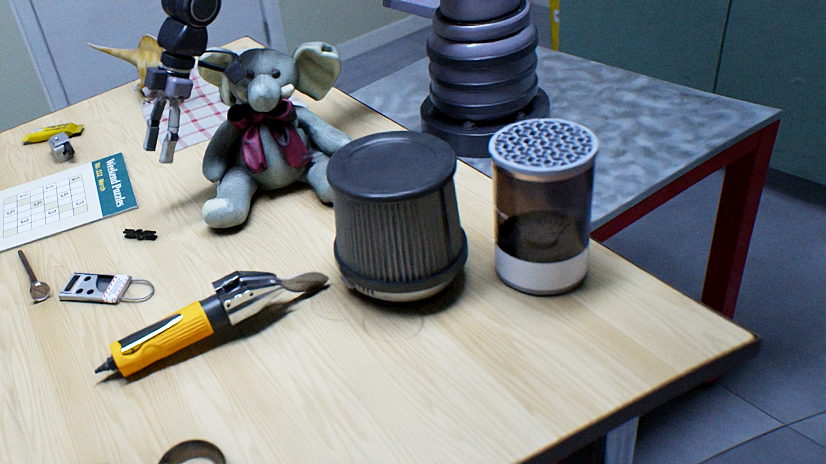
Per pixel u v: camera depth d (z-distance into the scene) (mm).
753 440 1305
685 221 1778
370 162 772
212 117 1296
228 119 1014
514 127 744
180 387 785
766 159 1127
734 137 1063
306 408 719
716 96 1154
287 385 749
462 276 812
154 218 1074
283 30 2882
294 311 835
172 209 1081
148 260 991
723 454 1295
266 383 758
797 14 1541
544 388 666
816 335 1447
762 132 1089
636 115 1168
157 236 1033
